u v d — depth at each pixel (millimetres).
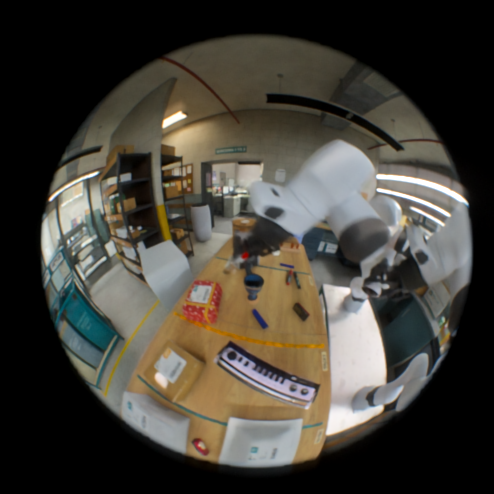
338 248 2666
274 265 867
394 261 967
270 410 150
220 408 143
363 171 91
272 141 1829
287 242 1221
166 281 732
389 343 521
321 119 1155
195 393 174
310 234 2106
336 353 378
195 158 2211
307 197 142
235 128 1739
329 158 104
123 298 1044
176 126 1591
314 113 1199
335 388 213
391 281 140
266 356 346
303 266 877
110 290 1022
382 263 159
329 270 2197
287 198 158
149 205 1060
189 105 928
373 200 225
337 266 2334
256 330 446
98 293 809
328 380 223
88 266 854
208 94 751
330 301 689
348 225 149
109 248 2069
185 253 2137
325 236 2710
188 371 204
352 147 81
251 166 8576
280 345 387
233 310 527
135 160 720
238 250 265
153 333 848
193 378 207
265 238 214
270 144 1874
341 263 2441
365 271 515
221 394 196
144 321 923
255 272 786
